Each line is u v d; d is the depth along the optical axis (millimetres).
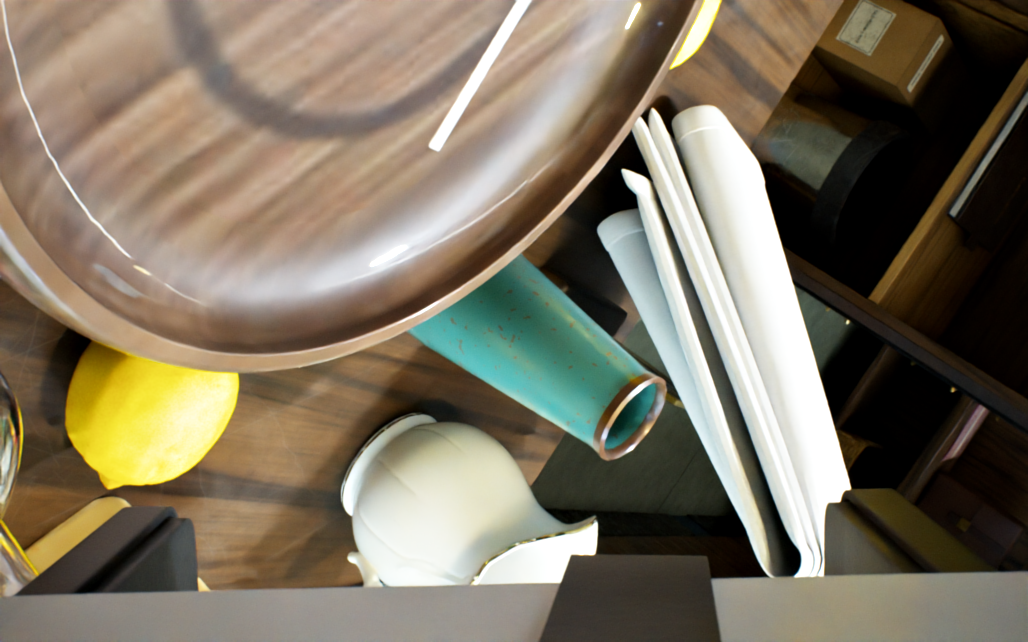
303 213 384
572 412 462
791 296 628
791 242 2424
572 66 444
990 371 2202
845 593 62
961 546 109
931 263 1930
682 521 3373
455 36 391
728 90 650
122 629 58
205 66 324
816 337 3451
